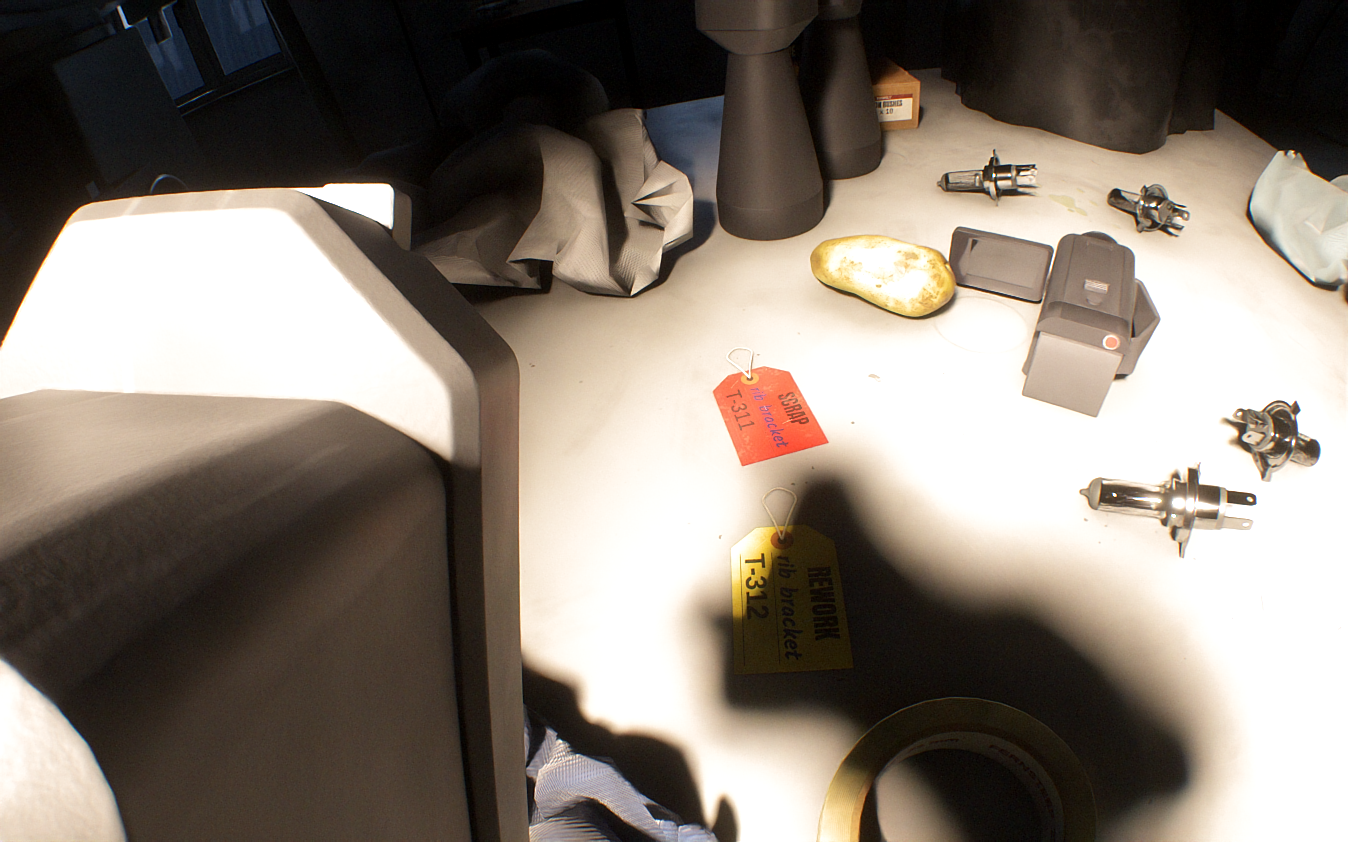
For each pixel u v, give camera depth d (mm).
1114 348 286
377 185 58
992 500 293
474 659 51
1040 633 239
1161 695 203
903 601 265
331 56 2263
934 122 662
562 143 527
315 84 2163
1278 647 192
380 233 55
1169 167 525
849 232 503
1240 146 559
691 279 487
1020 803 192
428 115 2507
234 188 2589
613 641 275
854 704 236
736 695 248
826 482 321
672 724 243
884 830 198
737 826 209
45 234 834
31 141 942
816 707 238
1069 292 310
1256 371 313
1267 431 245
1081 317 294
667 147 714
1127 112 533
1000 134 617
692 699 250
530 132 532
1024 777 195
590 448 369
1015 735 191
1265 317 346
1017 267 381
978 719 199
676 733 240
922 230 489
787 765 223
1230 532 245
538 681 266
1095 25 496
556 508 339
